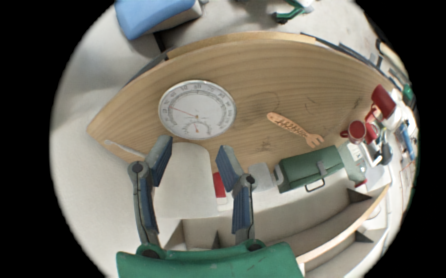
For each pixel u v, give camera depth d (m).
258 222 0.492
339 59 0.103
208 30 0.564
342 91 0.165
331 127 0.292
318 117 0.239
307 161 0.416
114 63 0.196
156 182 0.067
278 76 0.143
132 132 0.180
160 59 0.444
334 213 0.415
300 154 0.437
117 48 0.176
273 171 0.560
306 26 0.501
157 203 0.165
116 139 0.180
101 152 0.186
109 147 0.194
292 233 0.425
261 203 0.544
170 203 0.160
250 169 0.479
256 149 0.328
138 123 0.166
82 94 0.088
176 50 0.508
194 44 0.508
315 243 0.234
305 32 0.560
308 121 0.248
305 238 0.318
